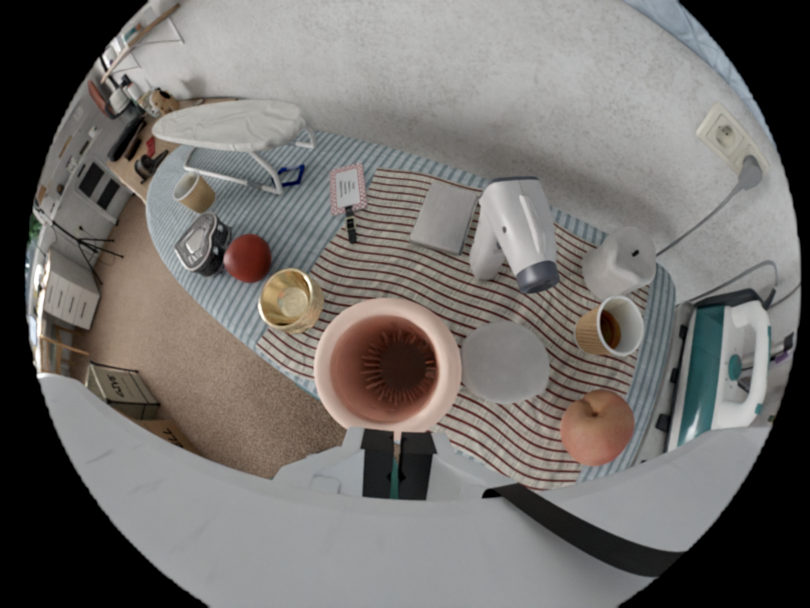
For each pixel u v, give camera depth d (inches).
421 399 7.98
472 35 11.31
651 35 5.64
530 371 8.25
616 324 10.31
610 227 19.28
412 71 15.50
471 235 13.23
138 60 19.08
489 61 12.52
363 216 14.03
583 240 12.68
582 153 15.06
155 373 46.69
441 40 12.39
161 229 15.70
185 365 47.01
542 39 9.66
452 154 21.79
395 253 13.22
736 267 12.13
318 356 6.55
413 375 11.16
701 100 6.41
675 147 10.08
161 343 49.11
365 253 13.34
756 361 5.29
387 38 13.47
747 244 9.89
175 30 13.67
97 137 42.74
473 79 14.23
